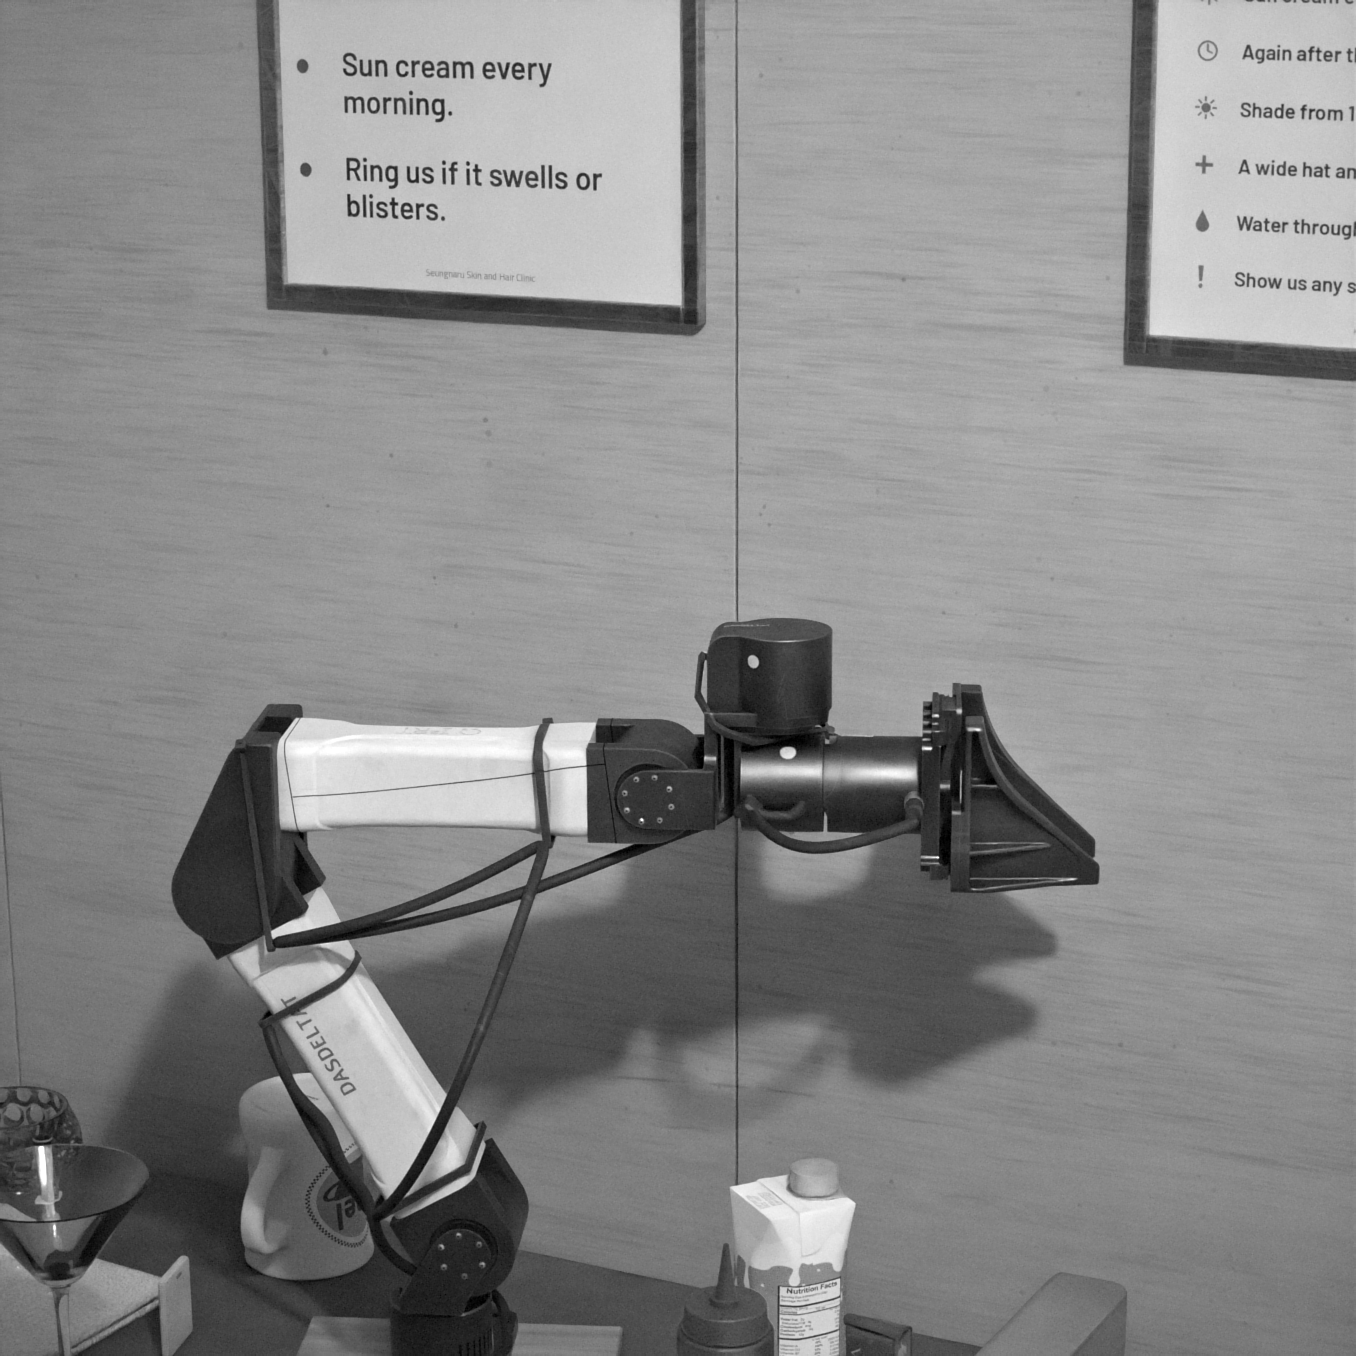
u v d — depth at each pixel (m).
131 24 2.096
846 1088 2.037
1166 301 1.808
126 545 2.200
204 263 2.115
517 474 2.041
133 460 2.180
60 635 2.246
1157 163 1.791
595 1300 2.066
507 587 2.065
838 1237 1.892
